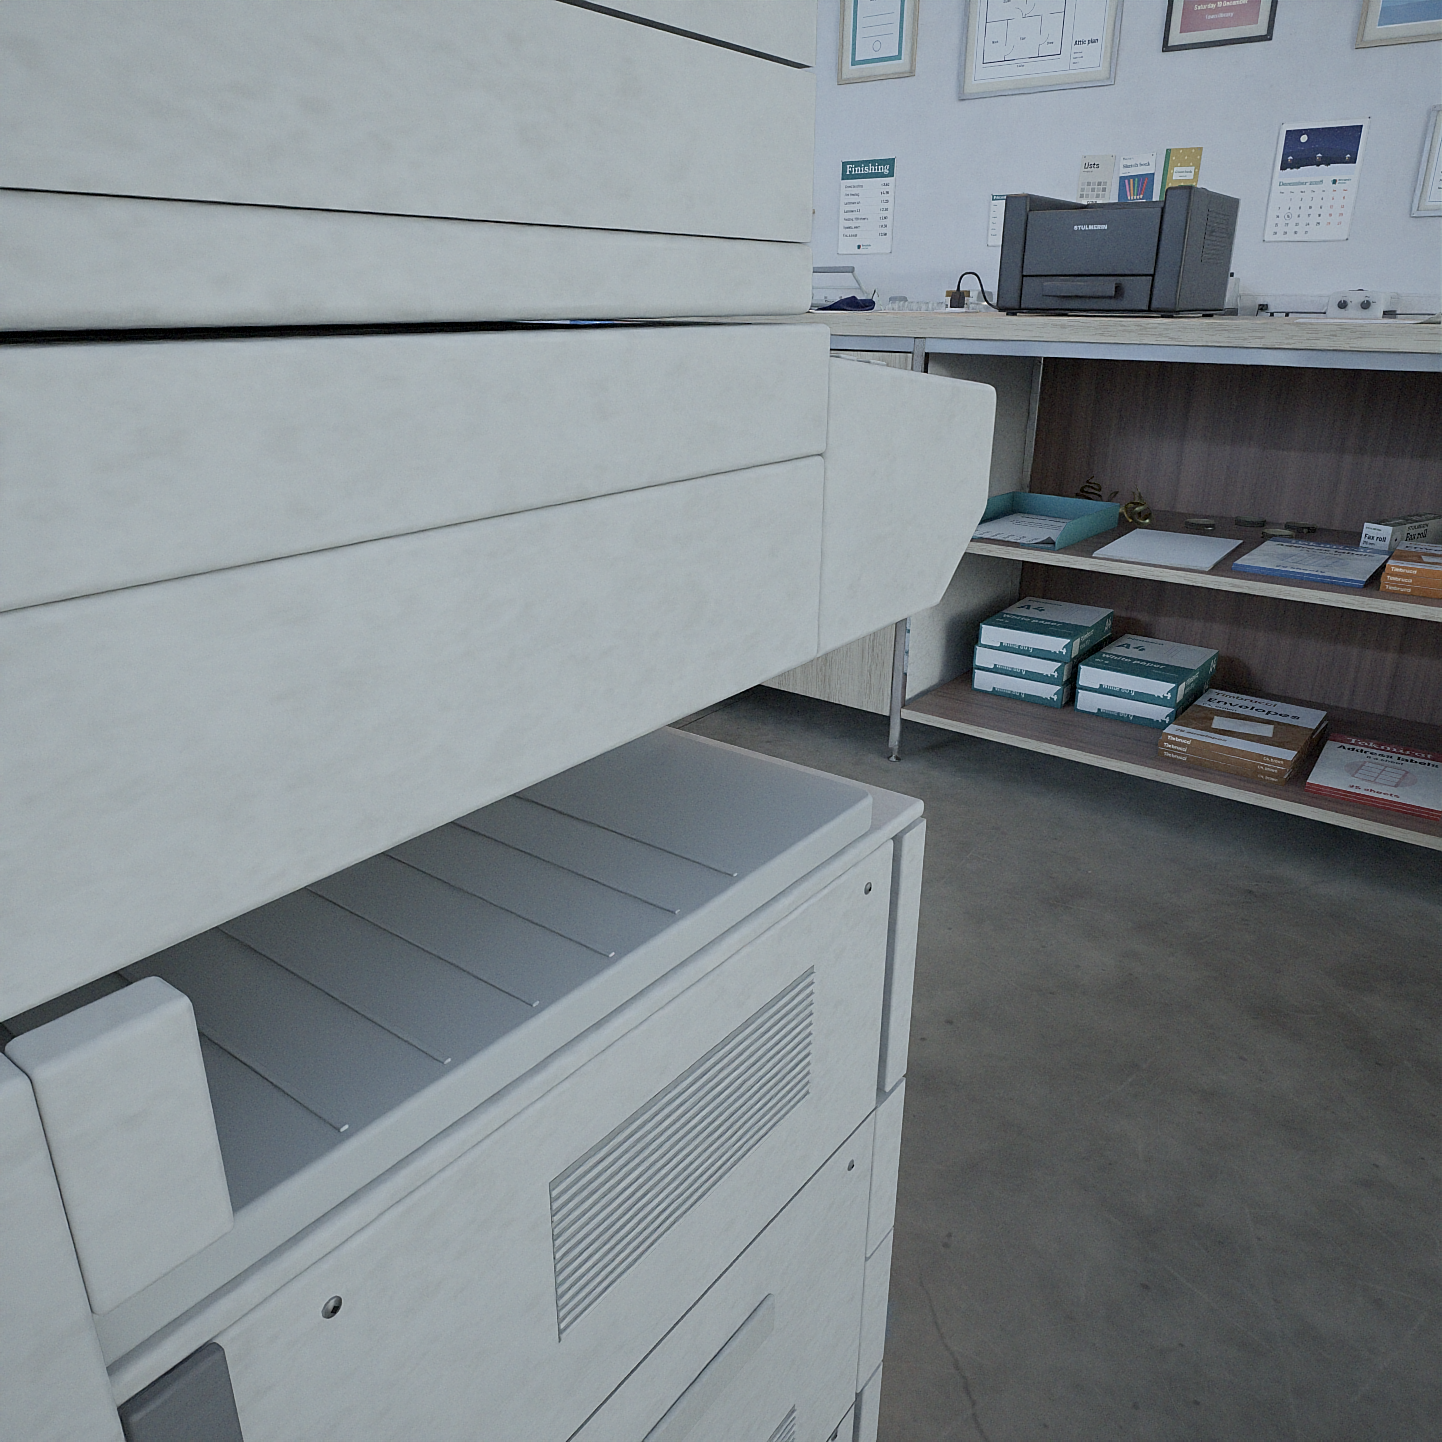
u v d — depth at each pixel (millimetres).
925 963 1757
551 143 311
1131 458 2623
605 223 334
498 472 316
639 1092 444
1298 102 4320
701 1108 485
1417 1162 1355
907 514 519
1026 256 2190
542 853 505
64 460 224
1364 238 4314
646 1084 447
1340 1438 1025
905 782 2411
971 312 2594
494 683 332
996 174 5086
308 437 266
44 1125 234
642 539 372
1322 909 1918
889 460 494
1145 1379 1082
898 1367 1093
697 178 362
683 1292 510
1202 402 2496
